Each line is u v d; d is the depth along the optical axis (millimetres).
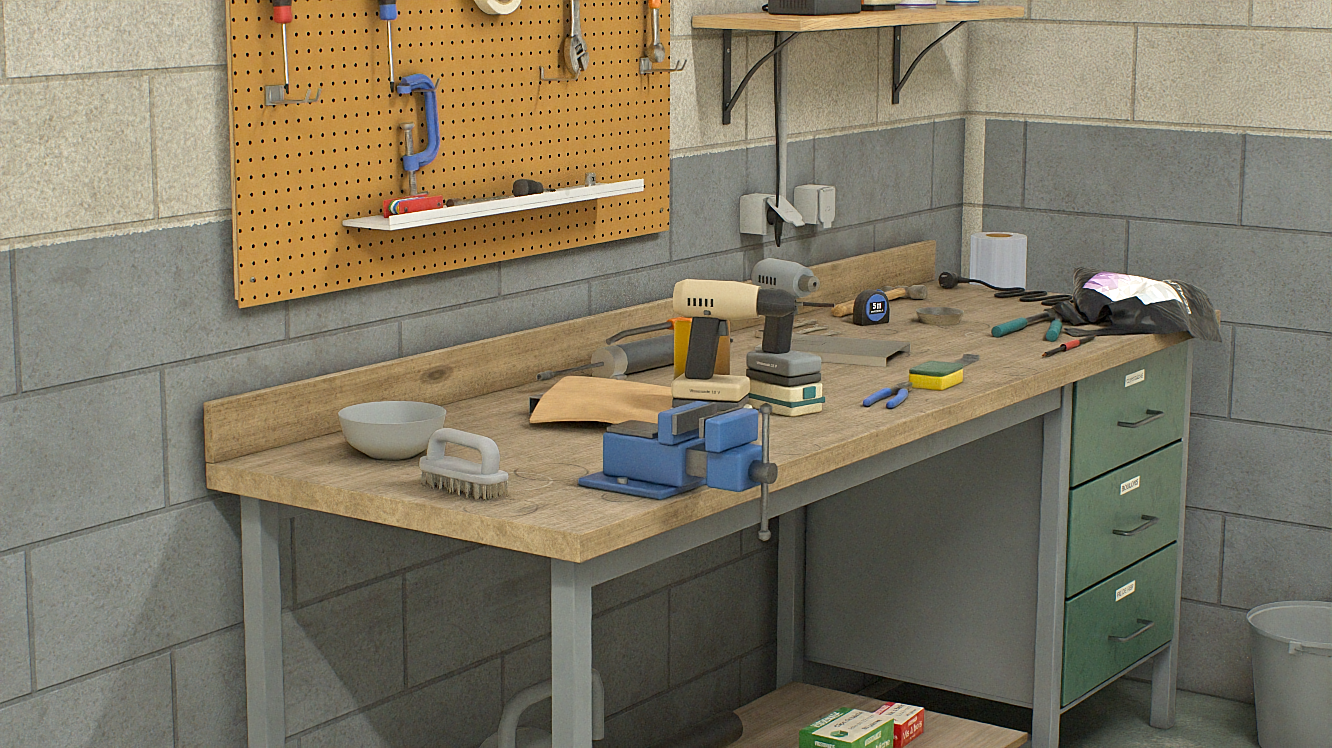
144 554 3306
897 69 4936
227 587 3452
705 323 3504
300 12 3406
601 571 3112
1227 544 5027
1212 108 4892
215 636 3443
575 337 4051
